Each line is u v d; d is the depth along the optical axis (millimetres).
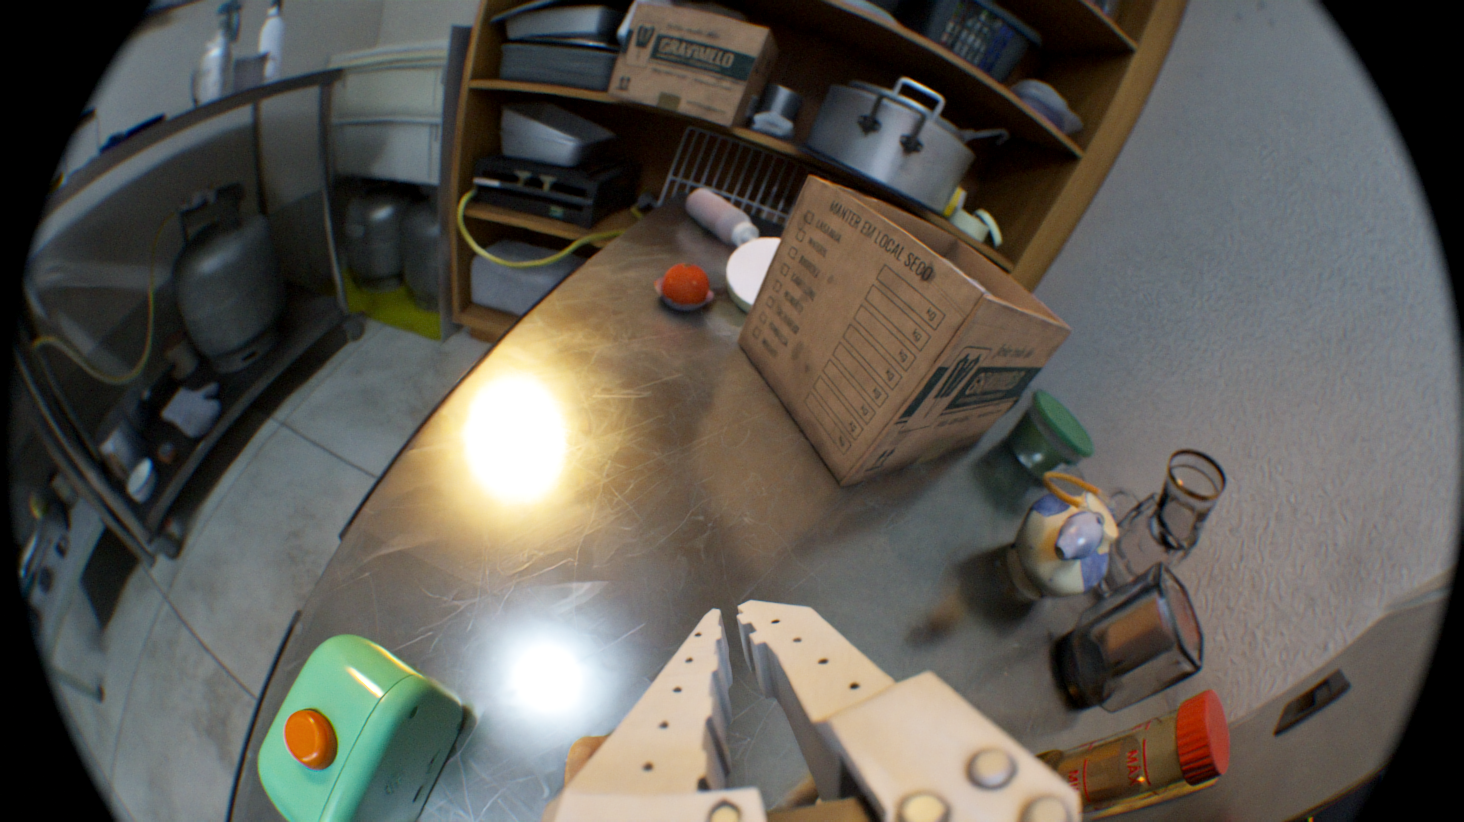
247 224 464
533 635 177
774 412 363
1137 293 555
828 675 67
